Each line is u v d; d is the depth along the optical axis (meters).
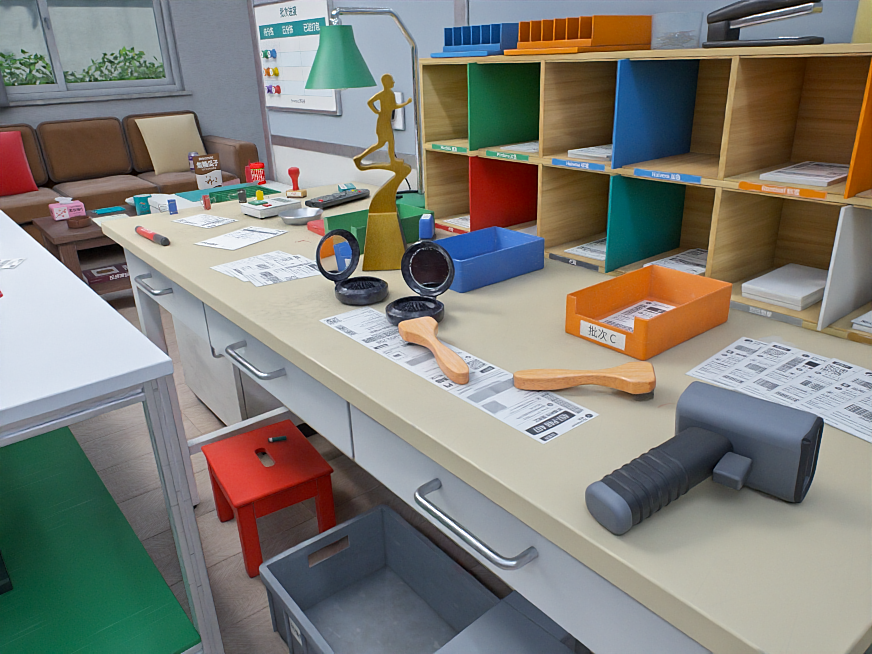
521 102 1.166
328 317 0.862
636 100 0.896
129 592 1.150
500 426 0.596
